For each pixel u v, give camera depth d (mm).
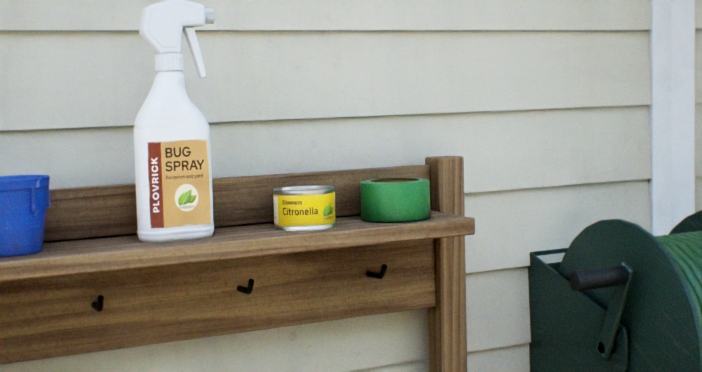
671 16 1643
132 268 1120
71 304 1210
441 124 1484
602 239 1402
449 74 1481
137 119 1170
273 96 1366
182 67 1184
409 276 1404
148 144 1155
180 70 1184
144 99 1292
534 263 1546
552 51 1559
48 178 1121
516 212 1548
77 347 1216
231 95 1341
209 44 1328
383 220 1282
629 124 1631
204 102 1325
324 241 1217
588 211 1605
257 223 1316
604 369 1395
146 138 1158
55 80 1245
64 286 1205
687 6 1639
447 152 1488
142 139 1161
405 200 1277
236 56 1343
